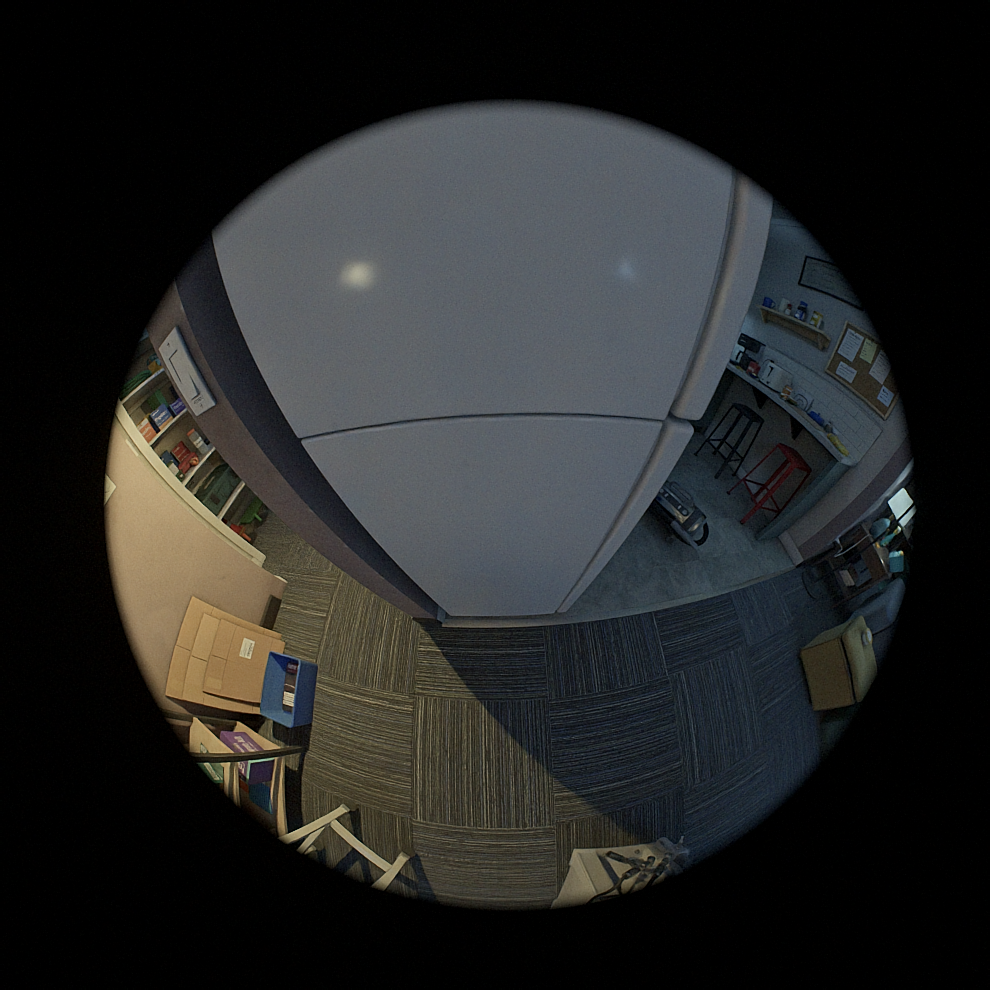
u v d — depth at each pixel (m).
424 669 0.885
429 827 0.401
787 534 1.150
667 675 0.815
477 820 0.446
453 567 0.562
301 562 1.204
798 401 0.907
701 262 0.105
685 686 0.761
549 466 0.309
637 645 0.928
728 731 0.556
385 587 0.617
